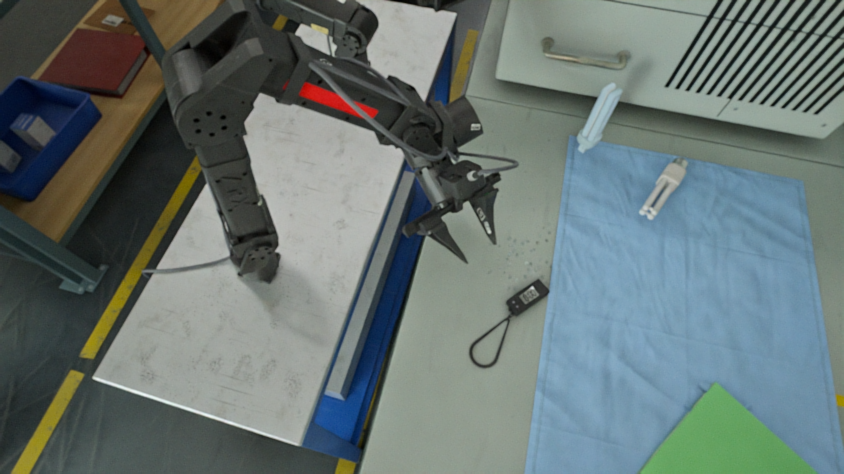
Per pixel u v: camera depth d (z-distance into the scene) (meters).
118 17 1.946
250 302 0.740
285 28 2.211
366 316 1.218
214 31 0.432
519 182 0.838
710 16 0.709
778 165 0.855
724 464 0.614
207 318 0.727
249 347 0.706
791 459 0.616
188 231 0.800
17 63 2.101
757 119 0.848
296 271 0.764
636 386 0.672
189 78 0.425
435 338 0.706
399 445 0.637
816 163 0.857
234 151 0.502
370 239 0.792
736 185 0.833
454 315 0.723
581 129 0.895
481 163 0.858
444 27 1.040
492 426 0.648
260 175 0.854
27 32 2.198
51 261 1.465
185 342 0.710
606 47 0.801
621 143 0.879
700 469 0.611
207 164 0.501
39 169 1.510
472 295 0.738
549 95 0.936
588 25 0.774
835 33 0.685
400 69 0.979
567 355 0.693
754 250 0.773
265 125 0.909
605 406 0.658
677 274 0.753
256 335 0.715
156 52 1.637
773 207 0.812
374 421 0.653
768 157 0.864
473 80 0.956
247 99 0.433
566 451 0.632
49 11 2.268
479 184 0.601
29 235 1.315
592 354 0.693
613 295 0.737
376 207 0.821
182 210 1.742
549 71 0.874
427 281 0.749
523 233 0.790
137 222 1.718
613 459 0.627
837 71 0.733
